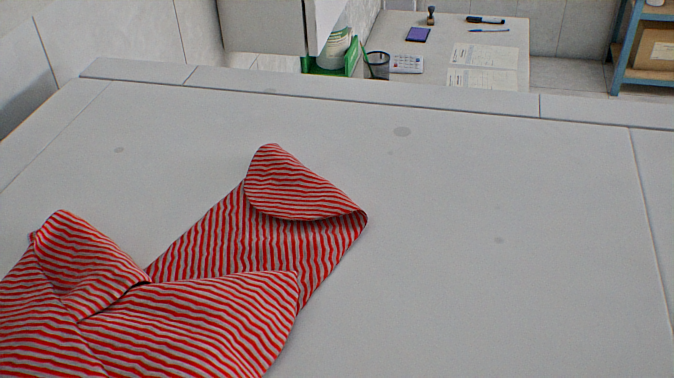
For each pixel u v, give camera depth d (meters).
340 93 0.513
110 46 0.672
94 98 0.517
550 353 0.308
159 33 0.770
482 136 0.454
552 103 0.489
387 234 0.378
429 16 2.217
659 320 0.321
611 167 0.420
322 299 0.340
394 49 2.087
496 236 0.373
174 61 0.817
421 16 2.279
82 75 0.553
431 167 0.427
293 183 0.402
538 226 0.379
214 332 0.296
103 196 0.416
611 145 0.439
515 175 0.417
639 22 3.123
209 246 0.371
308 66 1.415
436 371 0.303
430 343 0.316
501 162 0.429
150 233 0.386
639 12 2.921
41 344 0.287
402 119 0.475
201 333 0.294
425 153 0.440
